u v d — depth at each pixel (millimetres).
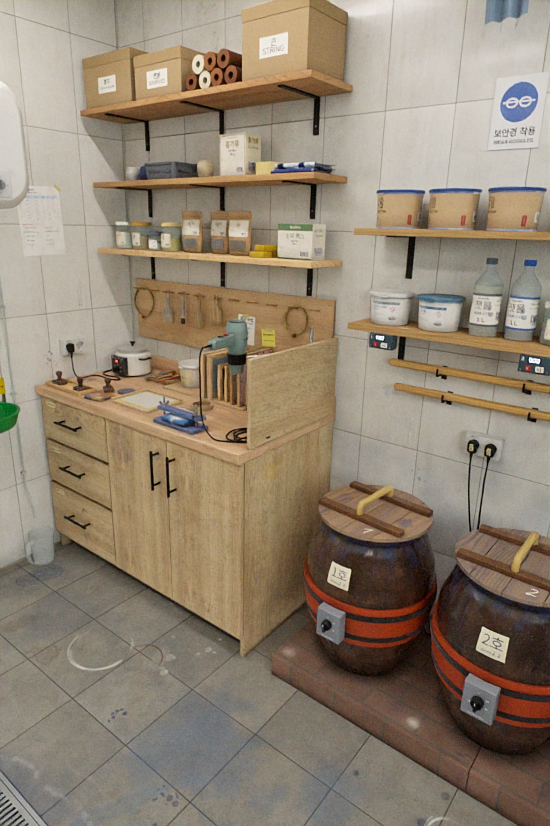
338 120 2051
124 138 2767
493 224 1658
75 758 1779
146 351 2861
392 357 2141
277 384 1989
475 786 1664
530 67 1642
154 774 1733
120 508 2477
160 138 2619
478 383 1958
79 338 2765
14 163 2047
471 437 1979
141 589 2607
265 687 2069
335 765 1774
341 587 1844
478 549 1729
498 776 1652
